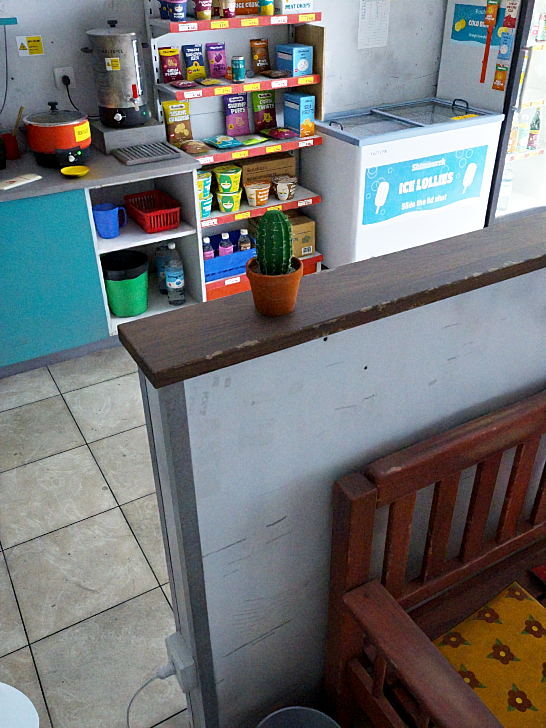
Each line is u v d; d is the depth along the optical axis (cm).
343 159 346.9
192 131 346.5
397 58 392.6
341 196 357.9
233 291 368.0
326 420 116.8
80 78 311.7
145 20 312.6
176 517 112.0
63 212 277.9
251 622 134.8
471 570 157.1
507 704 129.8
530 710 128.8
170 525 118.8
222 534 117.4
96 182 276.8
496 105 377.0
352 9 363.7
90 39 290.3
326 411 115.7
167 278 333.0
